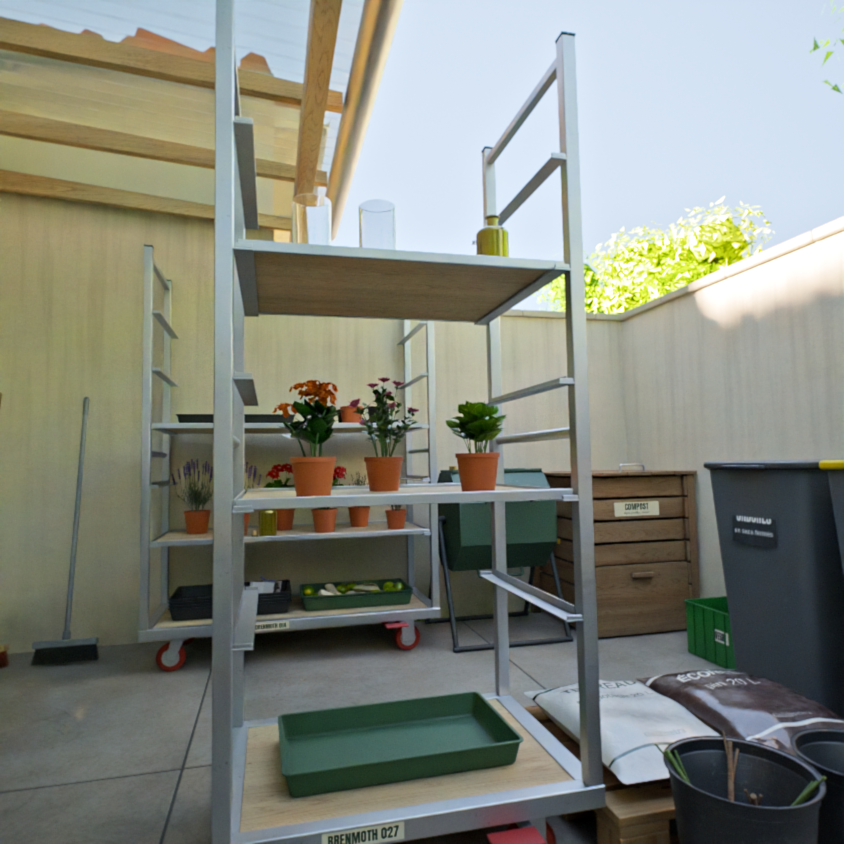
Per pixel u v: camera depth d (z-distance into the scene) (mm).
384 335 3552
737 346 2955
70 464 3111
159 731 2077
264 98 2196
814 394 2537
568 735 1632
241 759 1446
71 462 3113
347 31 1937
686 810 1145
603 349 3888
